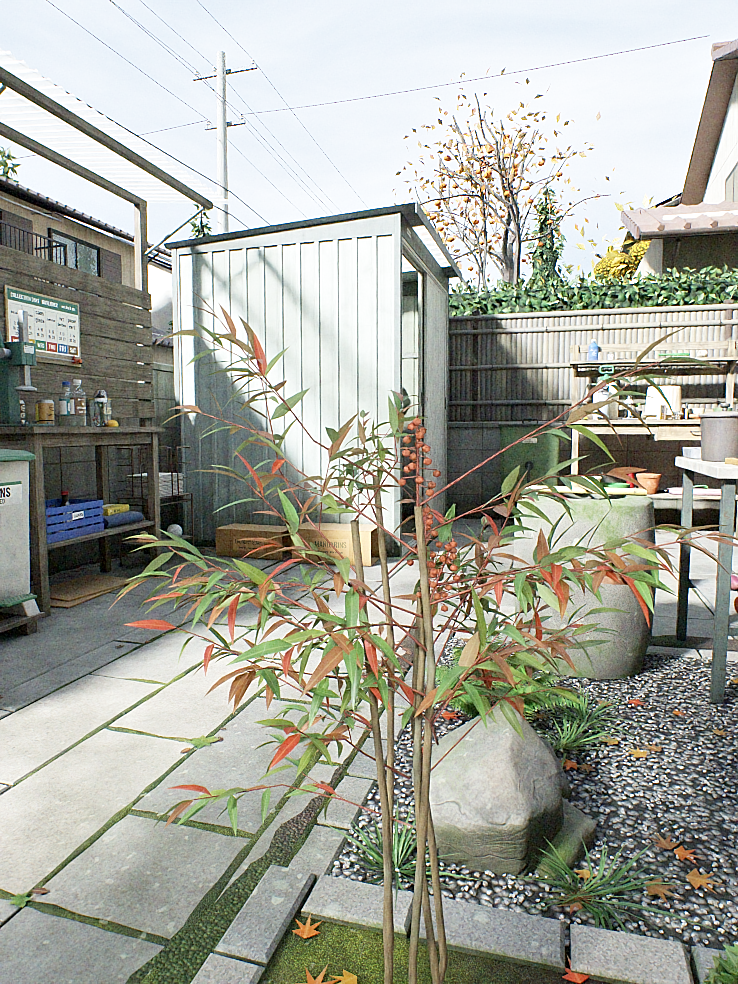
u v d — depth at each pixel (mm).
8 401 2638
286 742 535
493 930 925
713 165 12494
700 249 7192
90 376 3759
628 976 843
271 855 1160
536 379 5476
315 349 3945
